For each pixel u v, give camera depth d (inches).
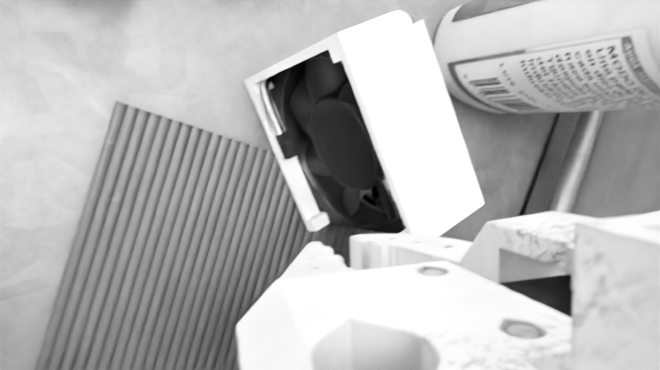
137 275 7.99
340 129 7.68
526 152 13.06
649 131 11.34
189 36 8.27
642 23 7.03
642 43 7.10
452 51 10.35
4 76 6.98
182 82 8.28
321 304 2.25
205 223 8.50
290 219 9.36
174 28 8.14
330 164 8.43
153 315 8.17
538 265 3.35
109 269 7.76
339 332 2.02
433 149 6.78
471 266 3.46
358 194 8.16
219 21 8.52
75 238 7.47
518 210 13.09
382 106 6.33
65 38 7.33
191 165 8.29
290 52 9.26
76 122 7.51
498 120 12.39
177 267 8.31
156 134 7.96
